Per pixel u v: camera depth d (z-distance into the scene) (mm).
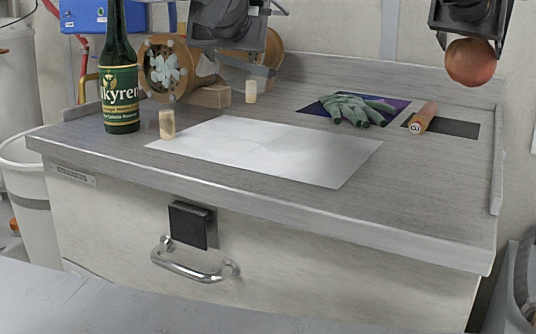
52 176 717
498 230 991
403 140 678
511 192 949
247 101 886
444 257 394
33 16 1594
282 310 549
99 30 958
